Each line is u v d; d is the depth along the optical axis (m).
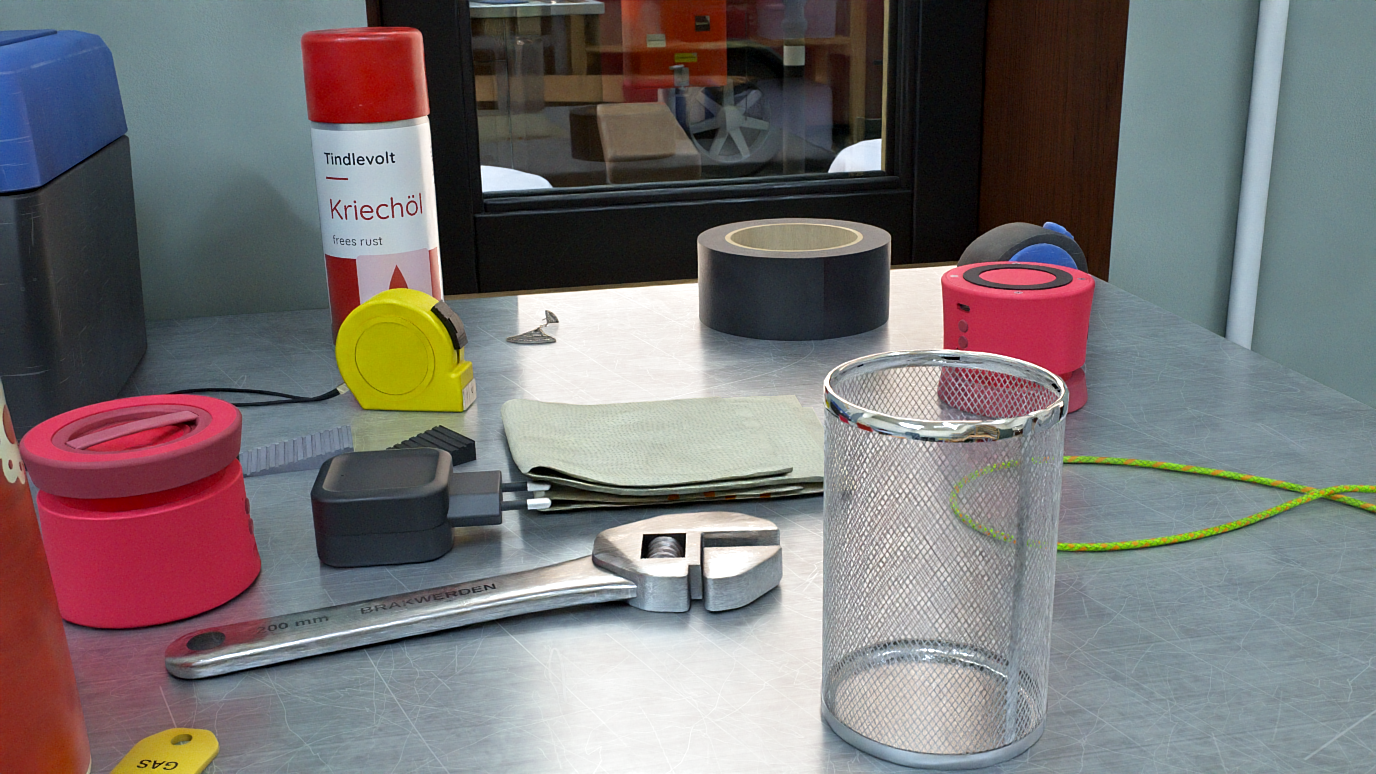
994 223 1.151
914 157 1.154
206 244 0.837
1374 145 0.971
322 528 0.490
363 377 0.659
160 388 0.707
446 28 1.048
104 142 0.680
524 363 0.735
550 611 0.459
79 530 0.443
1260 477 0.549
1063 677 0.410
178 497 0.454
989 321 0.621
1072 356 0.630
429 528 0.493
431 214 0.746
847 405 0.350
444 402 0.657
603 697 0.405
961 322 0.632
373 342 0.652
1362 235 0.991
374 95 0.704
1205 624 0.439
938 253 1.183
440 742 0.384
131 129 0.809
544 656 0.430
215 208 0.832
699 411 0.625
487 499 0.503
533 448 0.563
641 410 0.629
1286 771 0.361
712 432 0.599
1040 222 1.064
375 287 0.734
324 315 0.843
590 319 0.819
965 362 0.394
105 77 0.700
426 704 0.404
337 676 0.421
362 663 0.428
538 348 0.762
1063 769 0.365
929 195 1.165
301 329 0.812
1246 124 0.947
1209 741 0.376
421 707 0.402
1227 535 0.504
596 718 0.394
